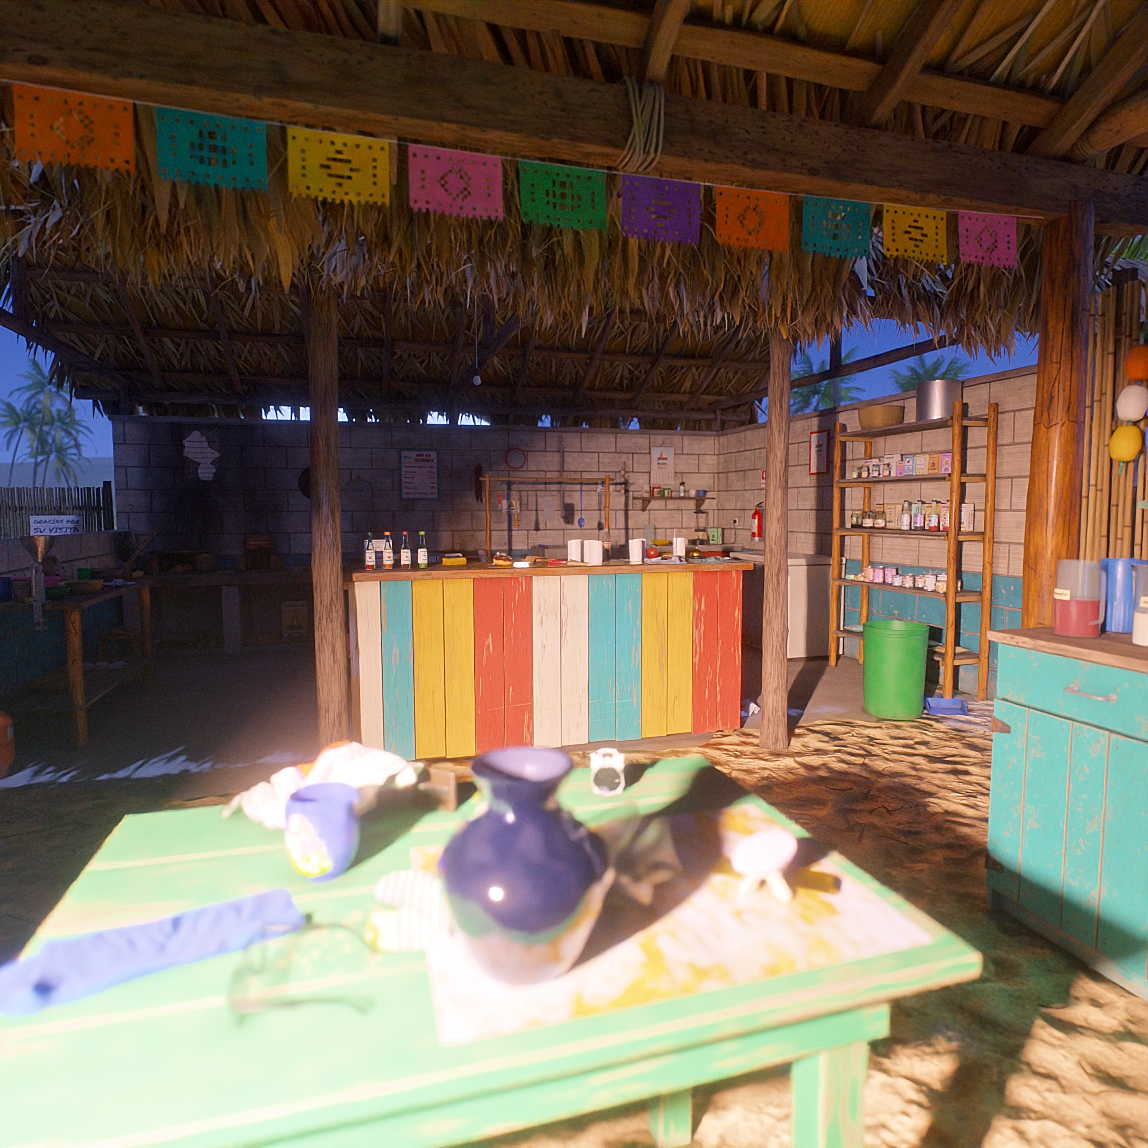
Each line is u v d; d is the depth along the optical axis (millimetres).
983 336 3491
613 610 3884
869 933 910
